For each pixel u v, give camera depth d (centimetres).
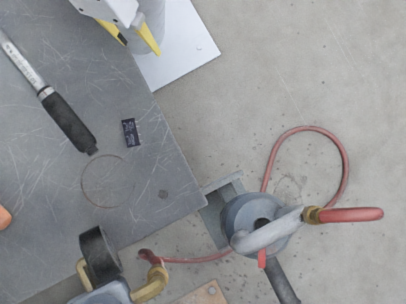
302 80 183.7
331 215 72.6
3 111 87.8
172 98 180.6
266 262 107.3
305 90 183.5
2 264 85.7
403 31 187.4
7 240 86.0
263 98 182.4
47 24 89.4
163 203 88.0
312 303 177.3
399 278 179.8
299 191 180.3
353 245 179.8
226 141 180.4
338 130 182.9
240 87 182.3
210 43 181.7
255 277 177.0
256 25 184.5
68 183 87.4
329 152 182.1
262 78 183.0
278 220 83.0
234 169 179.7
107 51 89.6
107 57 89.5
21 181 87.0
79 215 87.0
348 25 186.4
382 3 187.8
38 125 87.9
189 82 181.4
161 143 88.8
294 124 182.2
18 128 87.7
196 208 88.2
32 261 86.0
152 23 151.9
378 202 181.6
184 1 182.4
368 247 180.1
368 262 179.6
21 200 86.7
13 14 89.3
